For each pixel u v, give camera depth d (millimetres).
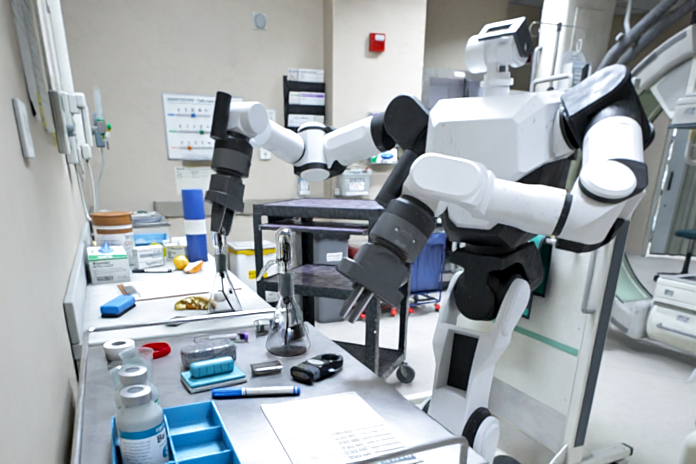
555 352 1940
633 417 2697
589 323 1776
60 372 850
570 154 1076
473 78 4608
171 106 3845
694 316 3192
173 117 3874
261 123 1142
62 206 1372
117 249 1716
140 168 3918
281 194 4400
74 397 992
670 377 3200
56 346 849
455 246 2333
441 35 5109
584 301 1718
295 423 695
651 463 2286
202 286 1533
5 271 545
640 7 6192
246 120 1114
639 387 3057
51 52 1796
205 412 698
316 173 1339
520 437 2499
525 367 2098
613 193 745
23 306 615
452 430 1241
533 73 3872
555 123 980
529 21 6195
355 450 631
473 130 1024
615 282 1714
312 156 1324
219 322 1205
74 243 1606
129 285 1507
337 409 735
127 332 1134
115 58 3625
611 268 1685
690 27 2928
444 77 4500
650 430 2567
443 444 578
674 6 6150
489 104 1009
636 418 2687
